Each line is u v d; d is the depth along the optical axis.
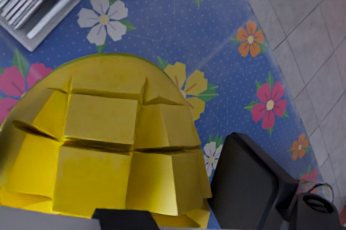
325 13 1.480
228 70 0.308
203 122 0.310
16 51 0.202
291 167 0.415
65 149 0.077
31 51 0.208
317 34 1.487
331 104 1.732
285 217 0.073
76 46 0.225
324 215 0.067
